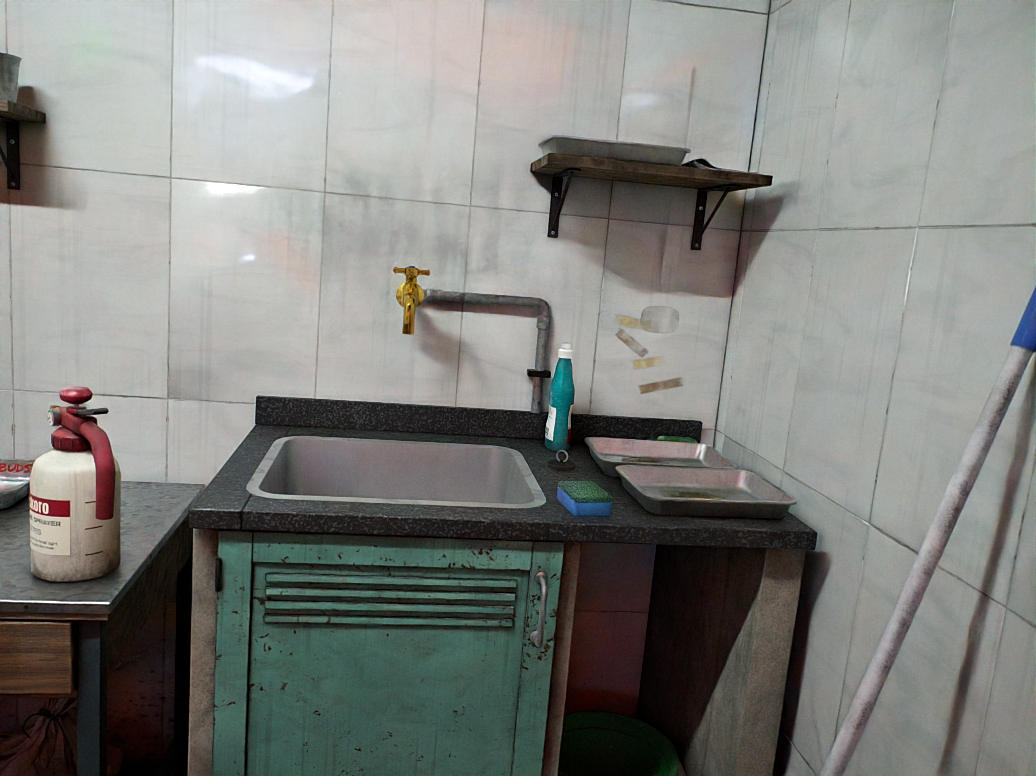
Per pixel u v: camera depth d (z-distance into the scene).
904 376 1.230
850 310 1.388
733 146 1.820
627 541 1.325
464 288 1.800
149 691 1.865
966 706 1.061
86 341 1.717
